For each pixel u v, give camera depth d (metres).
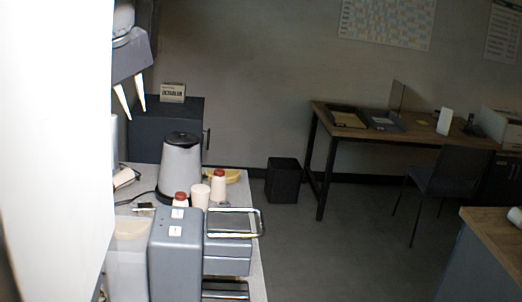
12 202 0.157
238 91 3.375
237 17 3.128
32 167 0.179
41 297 0.188
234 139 3.541
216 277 1.078
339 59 3.342
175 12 3.062
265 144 3.587
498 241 1.404
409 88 3.500
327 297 2.362
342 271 2.607
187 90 3.329
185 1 3.035
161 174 1.401
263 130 3.534
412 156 3.780
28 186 0.175
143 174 1.586
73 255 0.249
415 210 3.456
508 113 3.547
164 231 0.839
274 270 2.555
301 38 3.243
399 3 3.176
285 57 3.296
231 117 3.460
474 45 3.381
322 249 2.816
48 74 0.190
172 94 2.535
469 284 1.536
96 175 0.308
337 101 3.490
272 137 3.567
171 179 1.377
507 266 1.287
